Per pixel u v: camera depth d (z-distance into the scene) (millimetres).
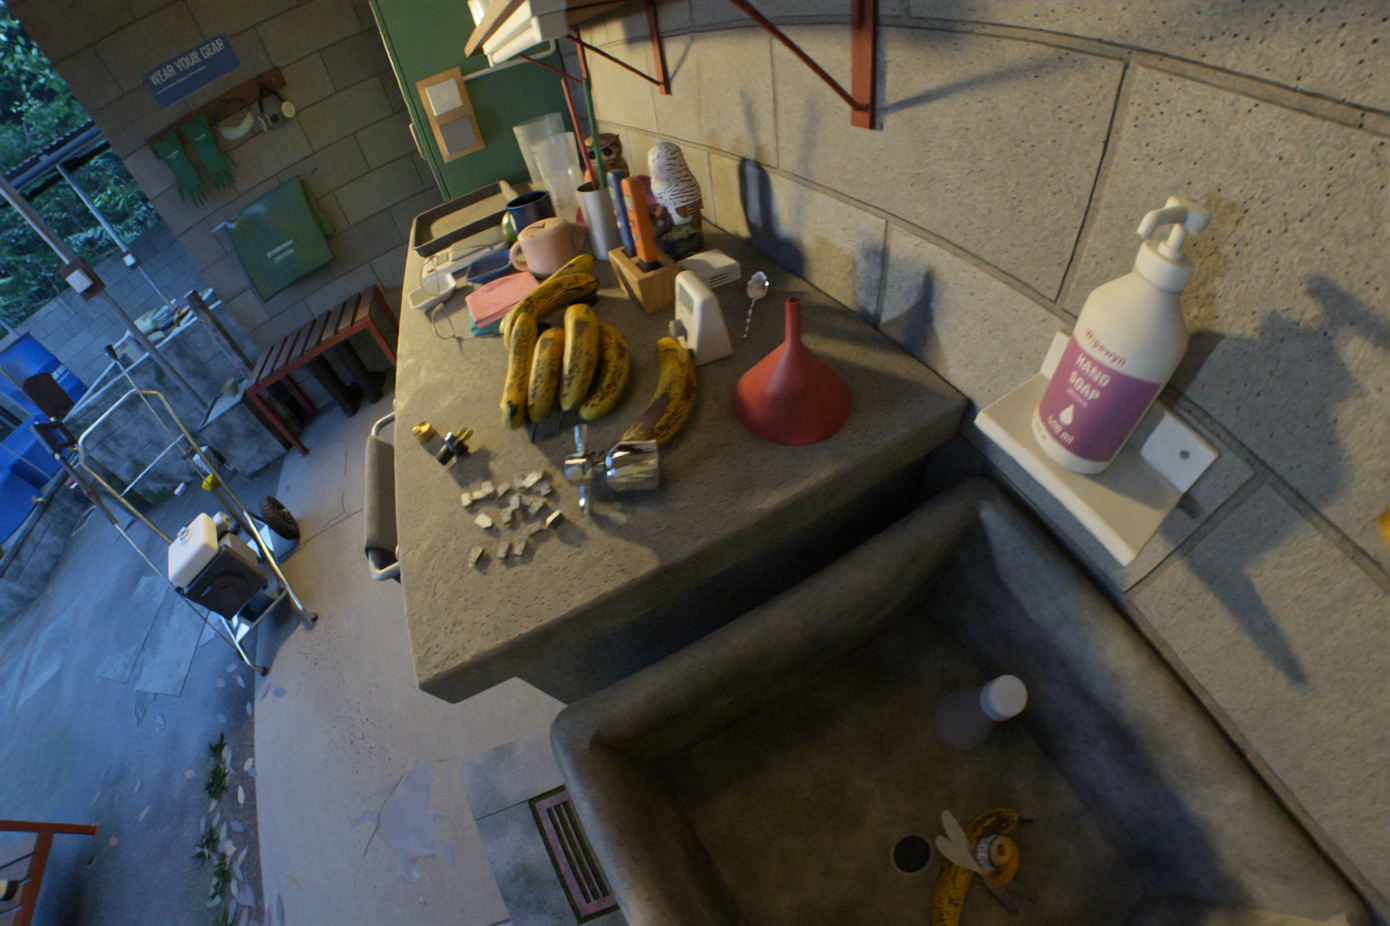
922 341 483
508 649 343
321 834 856
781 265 669
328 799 924
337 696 1131
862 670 583
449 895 786
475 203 1151
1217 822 226
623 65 614
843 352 514
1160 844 292
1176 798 270
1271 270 149
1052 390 273
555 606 359
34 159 1449
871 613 484
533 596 366
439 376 589
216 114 1022
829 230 531
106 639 1280
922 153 351
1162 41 139
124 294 3116
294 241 1503
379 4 703
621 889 268
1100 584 369
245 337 1773
